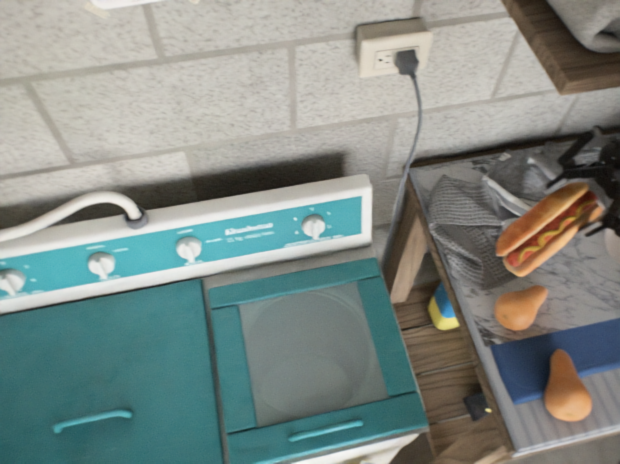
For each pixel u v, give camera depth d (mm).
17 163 928
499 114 1110
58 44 756
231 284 1058
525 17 659
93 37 759
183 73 846
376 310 1034
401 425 924
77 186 1011
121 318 1028
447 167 1155
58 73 798
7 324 1018
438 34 894
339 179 1036
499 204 1101
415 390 958
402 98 1005
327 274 1072
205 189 1103
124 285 1050
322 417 929
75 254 974
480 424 1044
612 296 1003
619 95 1146
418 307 1627
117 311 1036
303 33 833
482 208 1065
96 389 958
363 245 1126
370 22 843
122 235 970
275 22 805
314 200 1015
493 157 1172
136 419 932
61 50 765
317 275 1071
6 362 980
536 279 1019
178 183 1069
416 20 850
